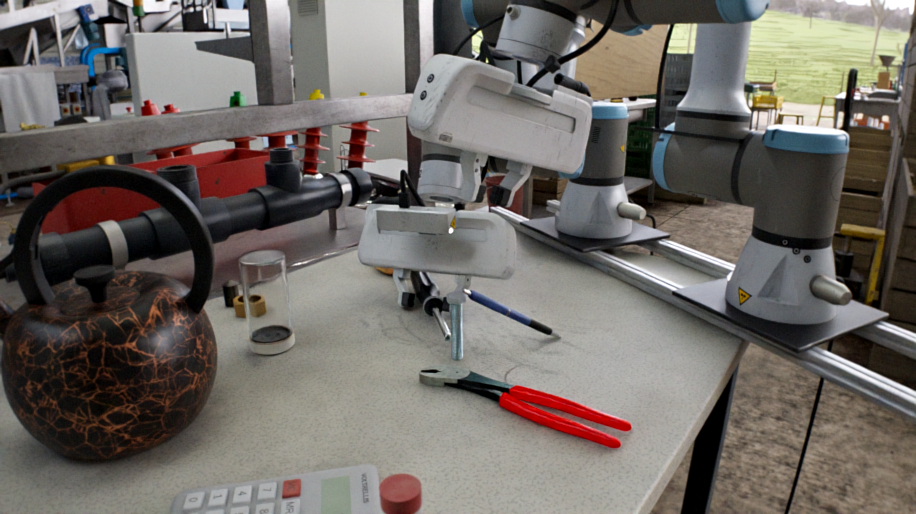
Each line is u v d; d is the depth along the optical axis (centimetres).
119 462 44.6
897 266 213.4
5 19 560.7
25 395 39.9
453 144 49.7
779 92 2585.4
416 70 108.0
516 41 50.4
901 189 257.8
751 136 65.1
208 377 48.1
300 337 66.5
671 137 71.9
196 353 46.3
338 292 79.5
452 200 74.7
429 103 47.9
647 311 72.7
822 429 193.6
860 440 186.2
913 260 210.9
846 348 249.9
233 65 383.1
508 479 43.5
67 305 45.3
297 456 46.1
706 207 501.7
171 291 47.2
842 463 175.6
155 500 40.7
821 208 59.8
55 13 599.6
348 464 45.2
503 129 52.3
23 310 43.0
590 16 55.6
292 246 106.1
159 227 84.4
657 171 73.7
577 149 59.2
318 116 91.0
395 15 499.3
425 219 65.6
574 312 72.7
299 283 82.8
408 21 106.2
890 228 293.1
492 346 64.3
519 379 57.5
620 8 53.4
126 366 41.3
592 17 55.8
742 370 234.9
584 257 90.3
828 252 62.0
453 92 47.1
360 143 214.3
